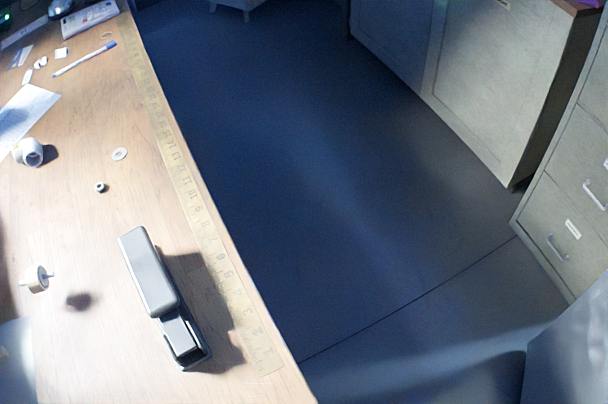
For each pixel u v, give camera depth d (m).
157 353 0.439
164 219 0.537
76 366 0.428
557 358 0.983
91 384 0.417
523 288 1.413
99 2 0.930
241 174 1.767
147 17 2.607
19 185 0.590
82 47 0.803
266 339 0.444
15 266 0.506
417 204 1.642
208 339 0.447
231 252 0.506
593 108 0.965
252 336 0.447
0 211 0.563
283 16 2.454
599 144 0.995
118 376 0.423
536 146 1.414
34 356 0.433
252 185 1.733
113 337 0.449
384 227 1.593
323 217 1.631
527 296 1.394
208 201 0.549
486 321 1.359
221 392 0.414
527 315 1.354
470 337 1.334
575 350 0.887
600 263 1.142
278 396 0.410
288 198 1.688
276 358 0.432
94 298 0.477
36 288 0.435
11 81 0.771
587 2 0.896
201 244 0.513
